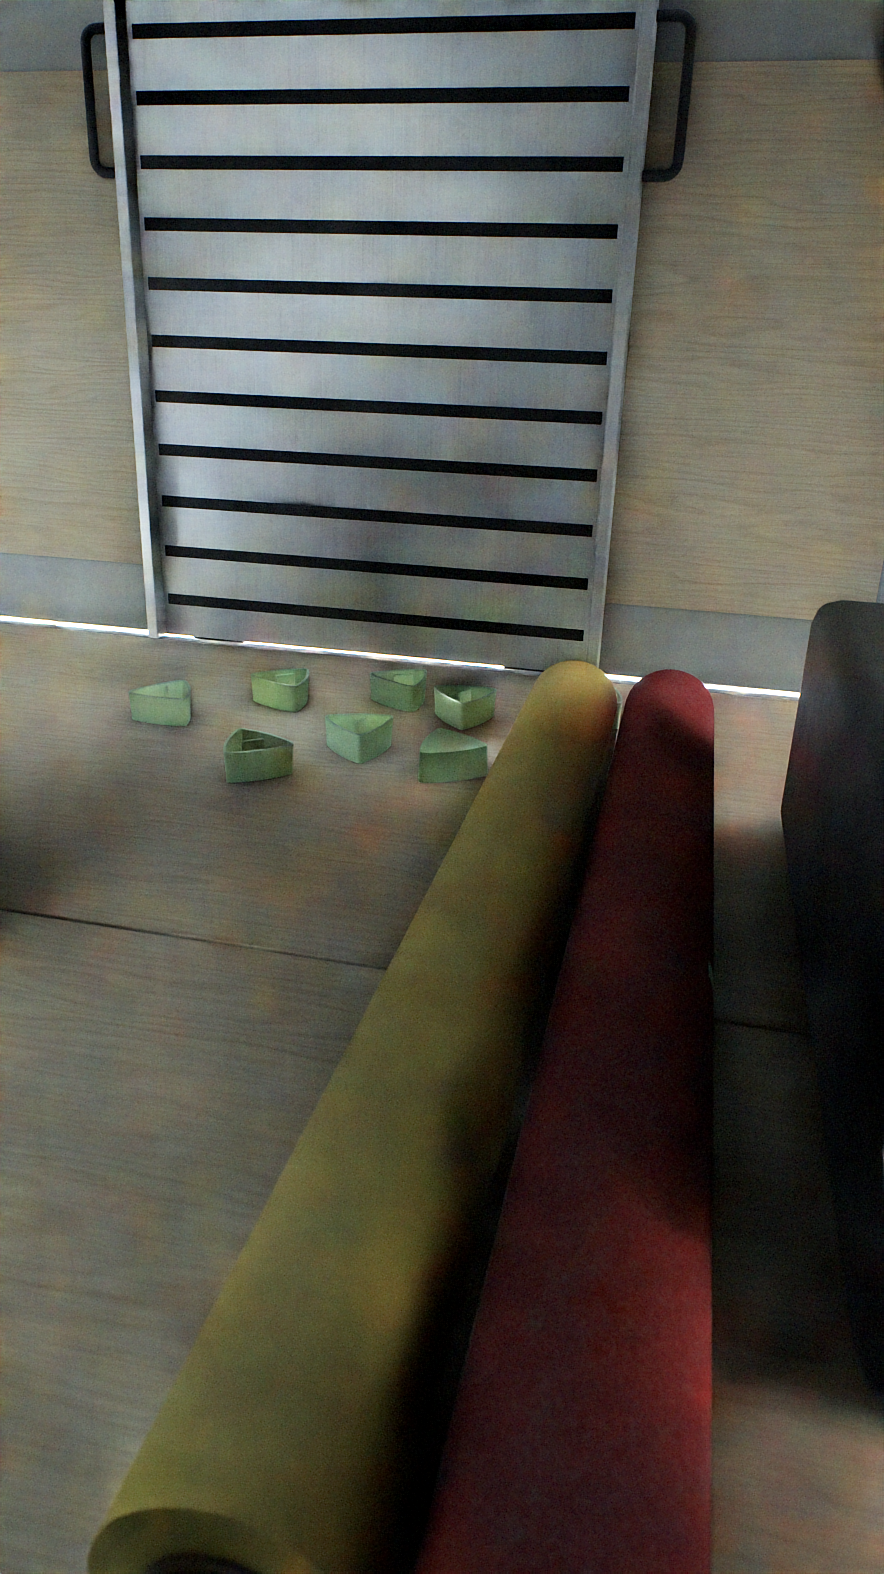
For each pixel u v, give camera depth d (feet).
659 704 4.722
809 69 5.124
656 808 3.683
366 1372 1.719
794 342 5.553
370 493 6.241
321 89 5.536
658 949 2.856
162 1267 2.371
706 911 3.246
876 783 2.609
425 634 6.475
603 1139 2.174
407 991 2.654
